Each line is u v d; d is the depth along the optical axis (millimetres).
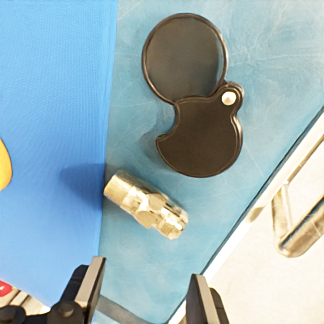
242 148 235
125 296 370
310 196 1046
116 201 257
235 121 215
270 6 186
